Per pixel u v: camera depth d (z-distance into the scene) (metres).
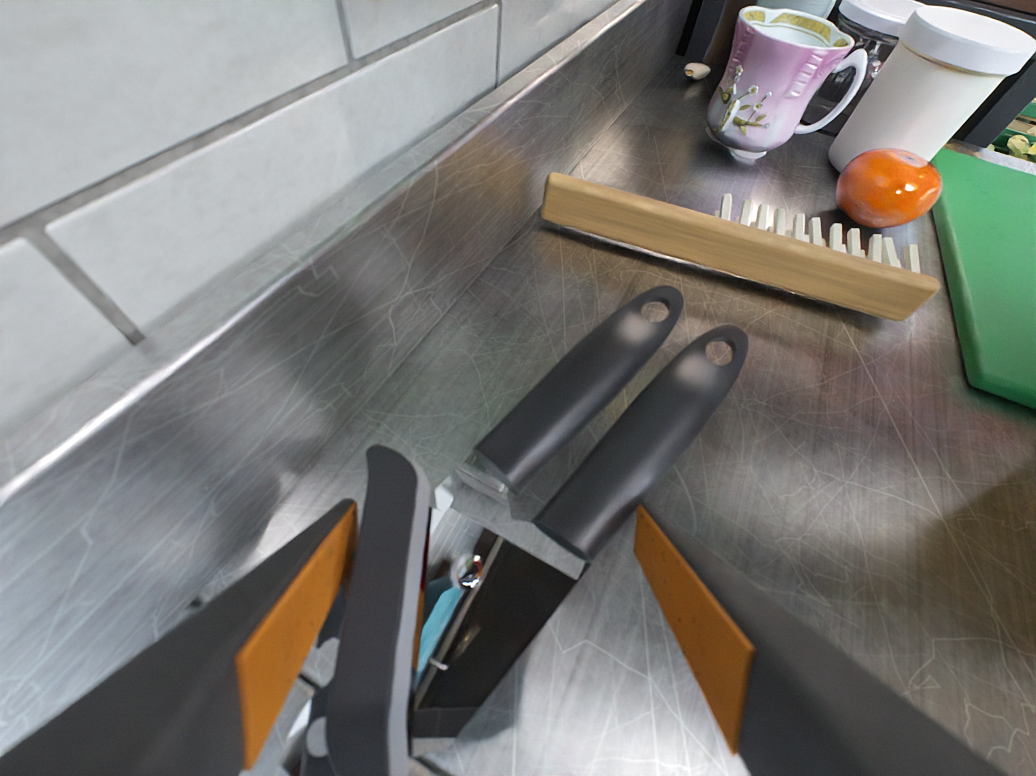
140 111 0.099
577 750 0.145
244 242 0.136
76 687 0.126
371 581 0.114
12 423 0.102
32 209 0.090
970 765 0.058
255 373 0.136
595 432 0.213
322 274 0.144
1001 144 0.736
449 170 0.185
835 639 0.172
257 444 0.151
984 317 0.273
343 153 0.156
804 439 0.223
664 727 0.150
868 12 0.353
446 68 0.187
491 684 0.119
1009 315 0.277
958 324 0.280
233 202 0.128
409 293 0.199
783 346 0.259
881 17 0.349
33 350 0.100
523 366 0.232
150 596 0.137
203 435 0.128
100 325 0.110
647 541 0.132
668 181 0.350
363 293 0.168
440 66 0.183
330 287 0.150
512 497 0.191
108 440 0.103
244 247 0.137
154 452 0.116
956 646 0.175
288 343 0.143
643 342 0.171
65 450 0.096
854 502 0.206
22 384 0.101
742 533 0.192
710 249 0.275
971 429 0.238
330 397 0.179
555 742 0.145
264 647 0.080
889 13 0.353
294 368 0.151
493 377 0.226
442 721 0.115
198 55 0.104
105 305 0.110
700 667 0.097
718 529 0.192
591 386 0.158
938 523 0.204
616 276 0.279
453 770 0.139
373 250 0.162
